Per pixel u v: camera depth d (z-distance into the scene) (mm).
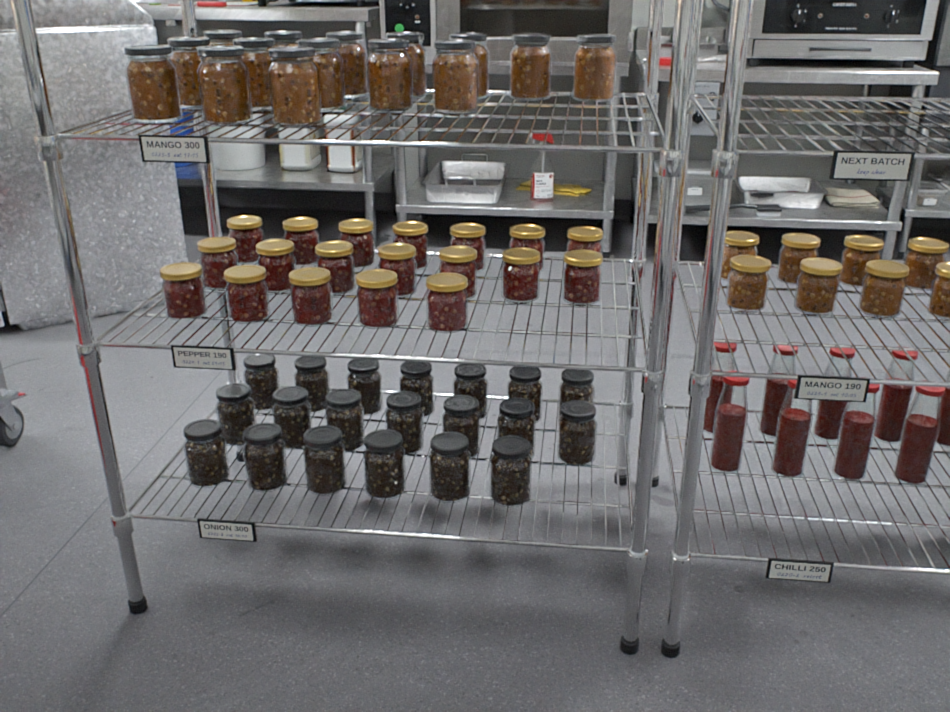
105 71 2653
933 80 2990
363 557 1748
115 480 1489
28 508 1903
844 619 1584
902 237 3446
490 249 3593
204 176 1810
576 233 1661
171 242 2934
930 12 2971
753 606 1616
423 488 1975
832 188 3606
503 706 1400
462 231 1670
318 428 1588
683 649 1515
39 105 1239
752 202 3406
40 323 2829
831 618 1587
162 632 1553
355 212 4114
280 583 1675
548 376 2503
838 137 1272
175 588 1661
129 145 2761
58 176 1283
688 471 1354
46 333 2788
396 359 1349
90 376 1408
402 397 1700
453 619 1584
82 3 2573
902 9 2976
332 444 1548
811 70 3032
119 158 2758
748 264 1493
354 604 1621
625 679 1452
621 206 3987
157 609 1608
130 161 2778
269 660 1491
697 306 3006
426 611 1603
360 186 3475
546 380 2480
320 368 1836
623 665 1481
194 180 3543
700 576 1694
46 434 2198
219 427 1589
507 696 1419
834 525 1847
